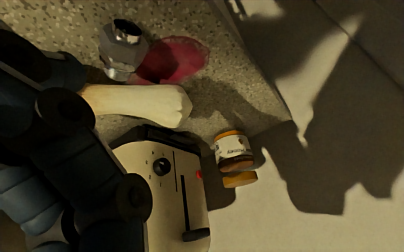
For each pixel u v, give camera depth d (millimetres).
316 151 328
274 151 378
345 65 342
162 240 188
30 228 53
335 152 309
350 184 284
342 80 337
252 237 352
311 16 421
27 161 53
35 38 127
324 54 374
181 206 231
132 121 242
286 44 440
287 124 378
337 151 308
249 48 516
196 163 306
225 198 416
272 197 352
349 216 274
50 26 122
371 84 307
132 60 124
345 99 324
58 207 56
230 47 163
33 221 52
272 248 325
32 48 58
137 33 127
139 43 126
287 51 432
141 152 225
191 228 230
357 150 292
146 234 55
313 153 330
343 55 350
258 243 342
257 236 347
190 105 181
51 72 60
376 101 296
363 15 337
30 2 109
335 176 299
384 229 248
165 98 163
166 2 121
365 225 261
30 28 121
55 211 55
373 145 282
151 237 181
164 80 185
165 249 187
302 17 435
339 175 296
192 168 289
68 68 68
